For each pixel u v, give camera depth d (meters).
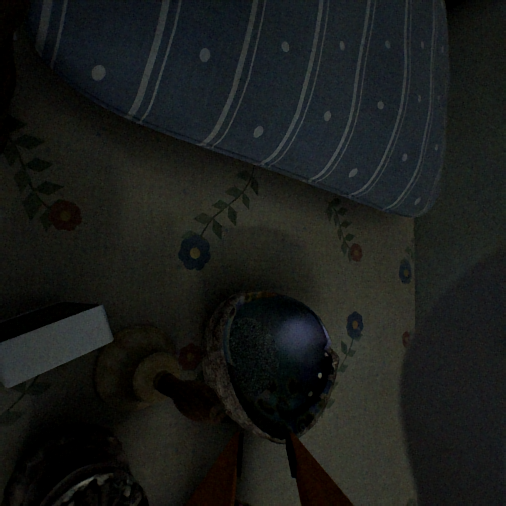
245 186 0.484
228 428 0.451
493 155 0.703
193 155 0.444
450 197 0.758
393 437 0.633
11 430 0.325
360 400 0.591
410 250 0.700
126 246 0.390
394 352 0.651
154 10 0.308
